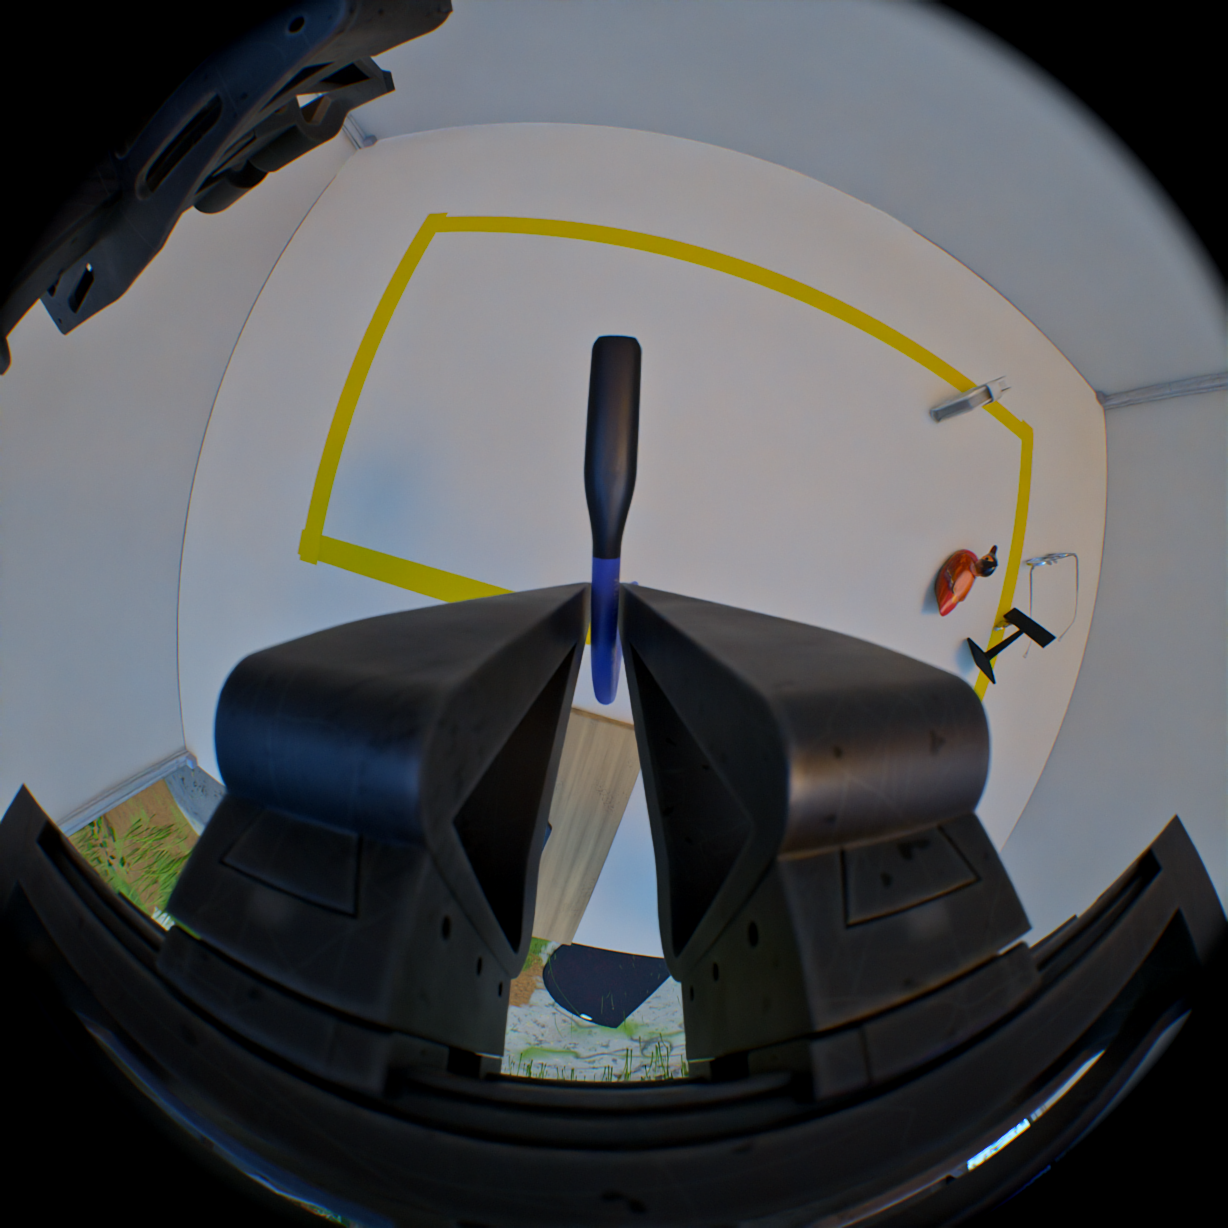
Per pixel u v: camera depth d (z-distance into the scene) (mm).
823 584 423
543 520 417
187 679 454
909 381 383
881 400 389
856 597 424
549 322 384
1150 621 280
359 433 403
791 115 224
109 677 295
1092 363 303
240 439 400
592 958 1497
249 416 395
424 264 368
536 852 57
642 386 395
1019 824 470
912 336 372
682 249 366
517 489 413
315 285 366
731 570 422
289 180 250
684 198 351
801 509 411
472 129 318
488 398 398
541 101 271
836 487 407
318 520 417
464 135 321
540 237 364
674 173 342
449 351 389
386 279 370
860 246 352
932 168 201
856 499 408
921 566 417
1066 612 420
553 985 1539
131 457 269
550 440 405
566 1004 1568
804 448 402
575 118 309
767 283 371
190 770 913
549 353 390
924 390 384
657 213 356
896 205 307
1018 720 446
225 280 282
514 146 331
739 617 54
